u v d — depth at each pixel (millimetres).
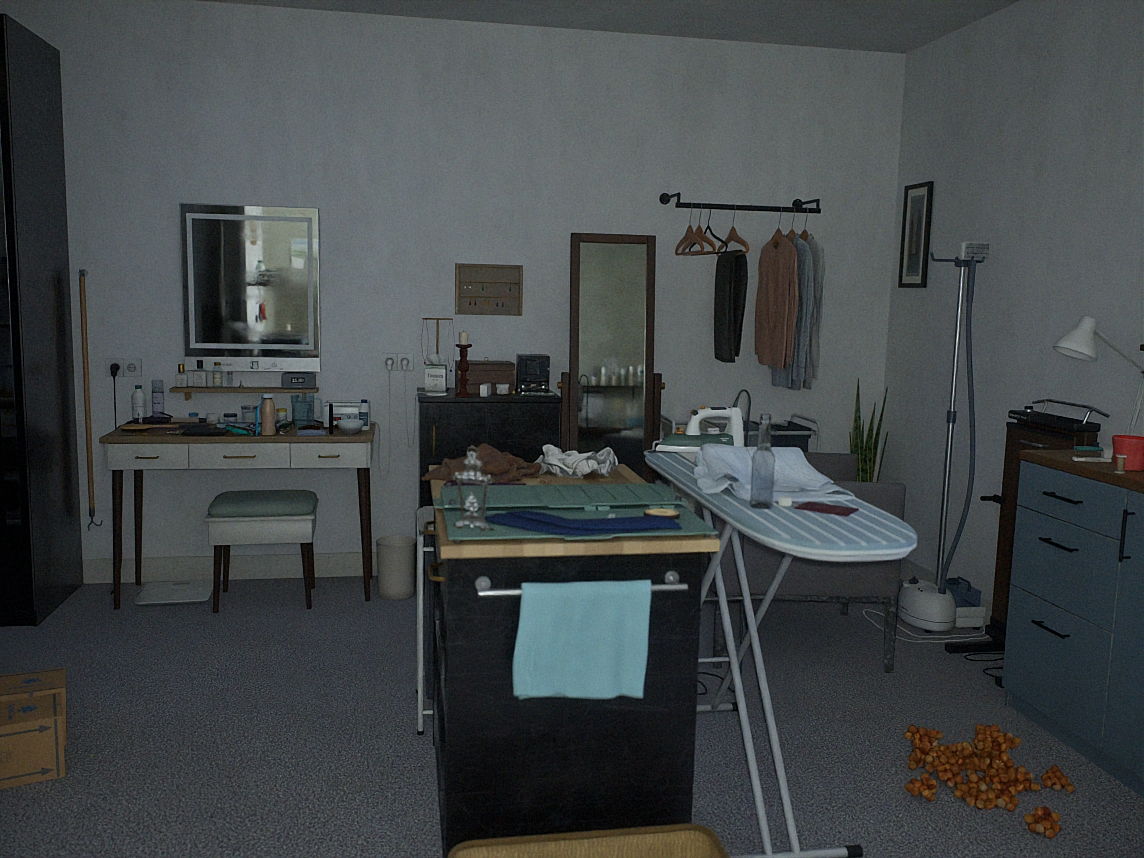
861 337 5023
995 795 2700
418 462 4654
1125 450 2893
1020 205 3960
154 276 4371
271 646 3763
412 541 4465
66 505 4253
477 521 2074
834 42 4681
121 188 4298
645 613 2028
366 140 4456
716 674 3594
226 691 3338
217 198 4375
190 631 3904
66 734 2919
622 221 4718
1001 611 3853
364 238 4512
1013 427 3775
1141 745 2731
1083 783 2843
